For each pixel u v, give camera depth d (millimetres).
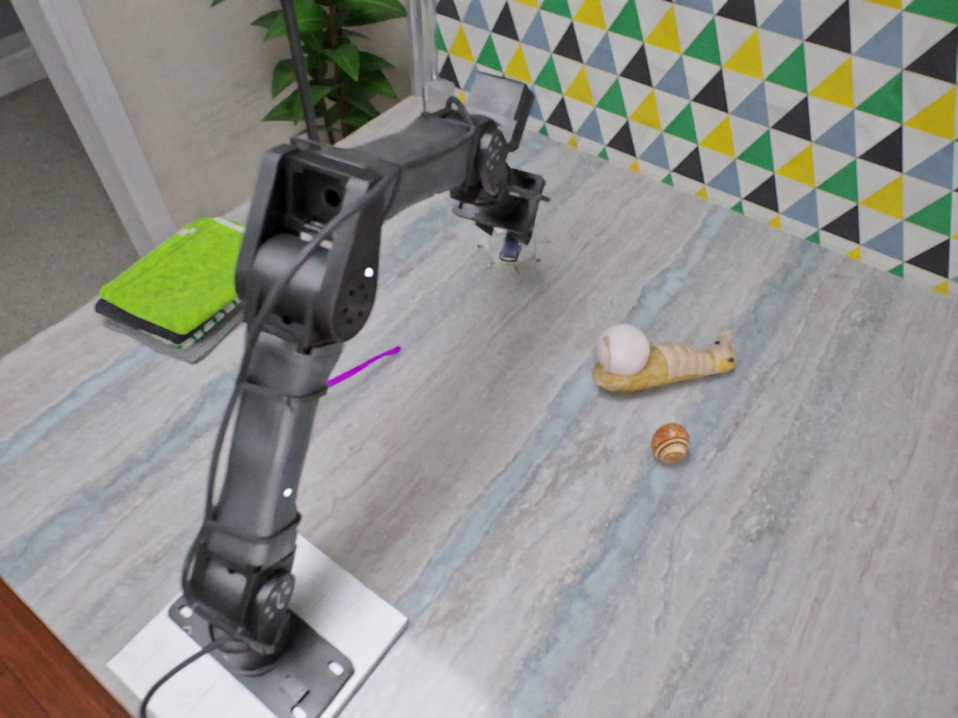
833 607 683
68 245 2251
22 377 856
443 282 979
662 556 715
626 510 749
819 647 658
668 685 634
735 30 918
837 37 851
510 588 691
